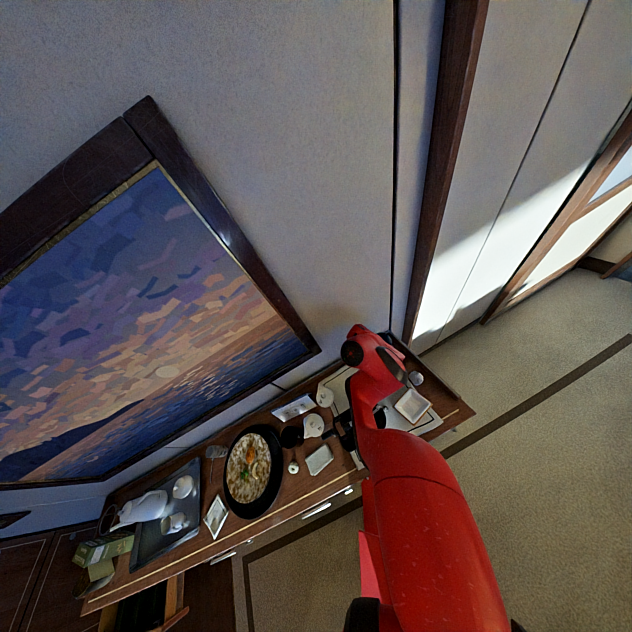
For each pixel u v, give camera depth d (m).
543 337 1.261
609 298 1.218
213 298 0.397
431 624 0.115
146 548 0.757
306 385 0.928
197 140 0.242
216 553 0.654
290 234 0.384
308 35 0.215
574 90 0.398
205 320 0.427
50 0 0.142
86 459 0.630
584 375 1.058
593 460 0.862
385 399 0.744
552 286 1.429
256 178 0.297
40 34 0.151
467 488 0.998
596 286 1.295
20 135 0.183
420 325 1.036
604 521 0.746
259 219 0.341
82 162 0.197
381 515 0.184
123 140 0.198
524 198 0.611
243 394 0.714
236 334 0.497
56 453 0.543
